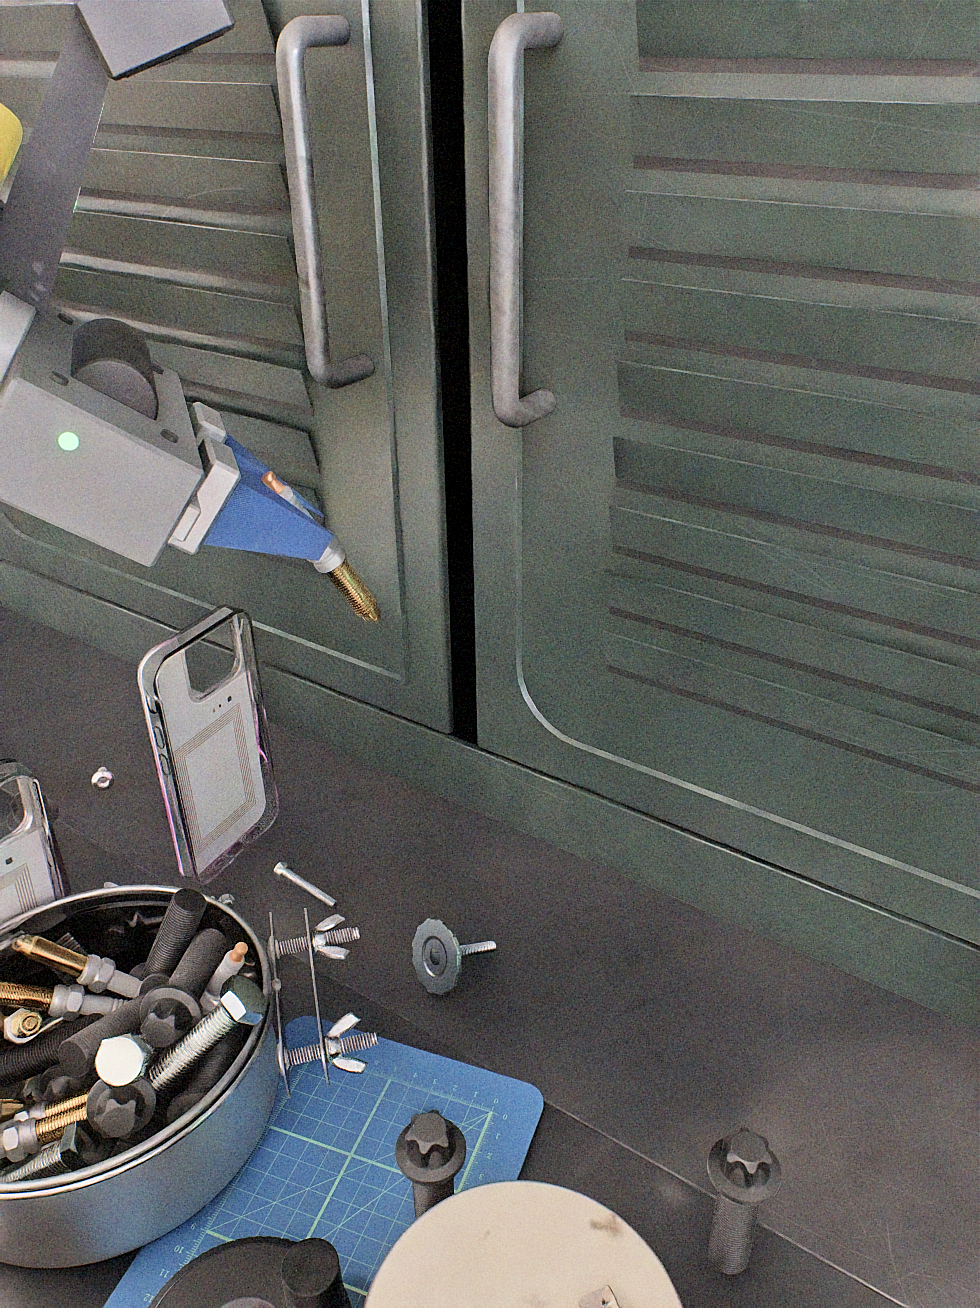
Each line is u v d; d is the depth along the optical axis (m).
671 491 0.478
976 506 0.405
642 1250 0.359
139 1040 0.422
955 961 0.503
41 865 0.500
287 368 0.573
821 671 0.475
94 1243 0.401
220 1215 0.434
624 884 0.602
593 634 0.541
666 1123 0.472
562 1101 0.482
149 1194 0.402
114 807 0.666
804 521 0.447
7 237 0.337
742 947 0.560
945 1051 0.503
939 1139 0.464
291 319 0.557
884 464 0.418
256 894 0.599
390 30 0.457
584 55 0.414
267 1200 0.440
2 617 0.880
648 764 0.559
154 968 0.495
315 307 0.501
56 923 0.505
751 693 0.496
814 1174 0.451
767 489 0.446
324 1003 0.532
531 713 0.587
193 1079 0.450
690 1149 0.461
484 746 0.626
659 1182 0.449
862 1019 0.520
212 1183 0.424
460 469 0.896
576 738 0.580
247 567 0.680
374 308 0.529
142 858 0.625
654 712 0.541
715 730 0.524
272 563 0.664
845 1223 0.433
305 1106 0.477
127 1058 0.416
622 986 0.539
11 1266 0.422
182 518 0.345
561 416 0.494
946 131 0.353
